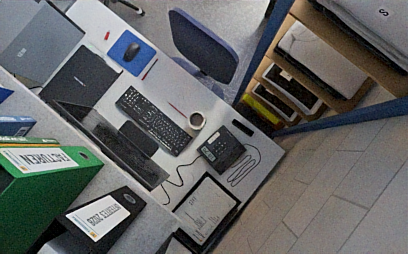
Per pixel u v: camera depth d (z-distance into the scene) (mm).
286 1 629
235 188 1425
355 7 633
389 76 700
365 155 723
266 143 1444
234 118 1456
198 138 1447
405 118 677
